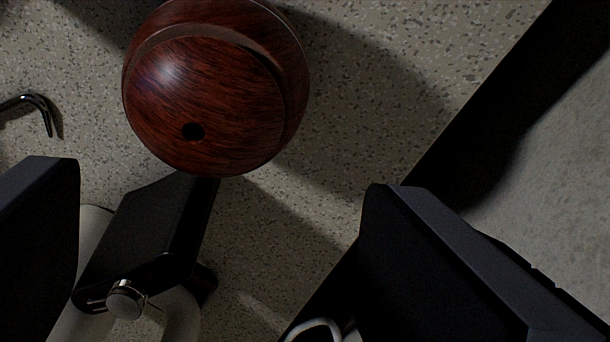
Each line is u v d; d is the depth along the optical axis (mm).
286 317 429
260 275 412
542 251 286
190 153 248
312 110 326
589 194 273
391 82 304
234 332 455
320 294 566
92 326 338
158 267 294
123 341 503
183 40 237
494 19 274
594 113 294
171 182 365
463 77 293
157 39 248
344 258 541
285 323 433
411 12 282
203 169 257
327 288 553
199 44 234
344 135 330
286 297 417
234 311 441
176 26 242
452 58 289
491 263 51
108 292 316
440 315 51
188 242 294
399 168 332
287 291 413
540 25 380
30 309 63
